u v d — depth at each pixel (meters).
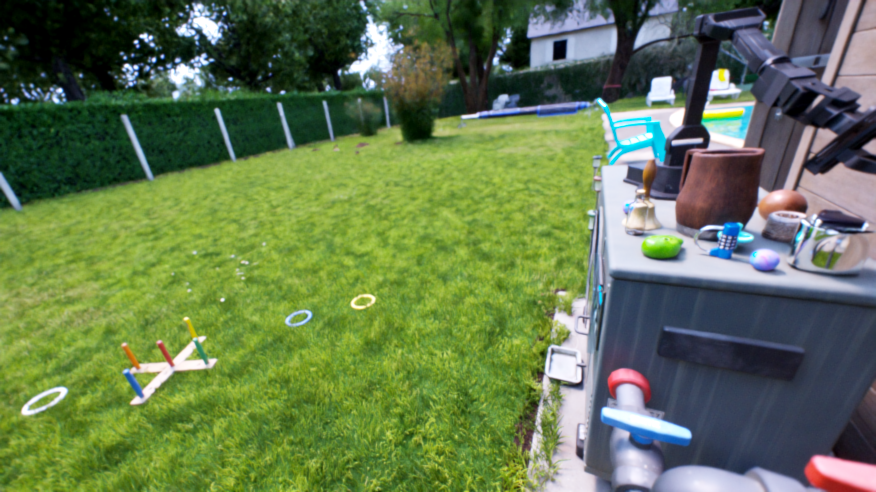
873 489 0.246
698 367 0.648
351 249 2.777
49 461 1.222
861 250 0.495
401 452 1.099
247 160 10.673
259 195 5.255
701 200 0.660
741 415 0.650
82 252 3.475
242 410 1.338
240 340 1.737
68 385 1.601
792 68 0.620
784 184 1.376
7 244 4.163
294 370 1.480
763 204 0.709
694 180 0.670
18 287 2.854
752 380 0.614
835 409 0.575
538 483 0.938
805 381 0.577
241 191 5.786
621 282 0.644
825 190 1.061
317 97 15.257
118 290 2.526
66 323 2.139
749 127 1.369
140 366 1.630
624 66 15.422
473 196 3.759
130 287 2.539
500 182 4.213
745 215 0.638
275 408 1.328
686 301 0.607
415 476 0.988
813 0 1.158
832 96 0.550
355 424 1.217
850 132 0.538
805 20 1.185
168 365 1.623
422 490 0.966
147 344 1.843
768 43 0.674
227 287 2.322
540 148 6.193
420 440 1.107
